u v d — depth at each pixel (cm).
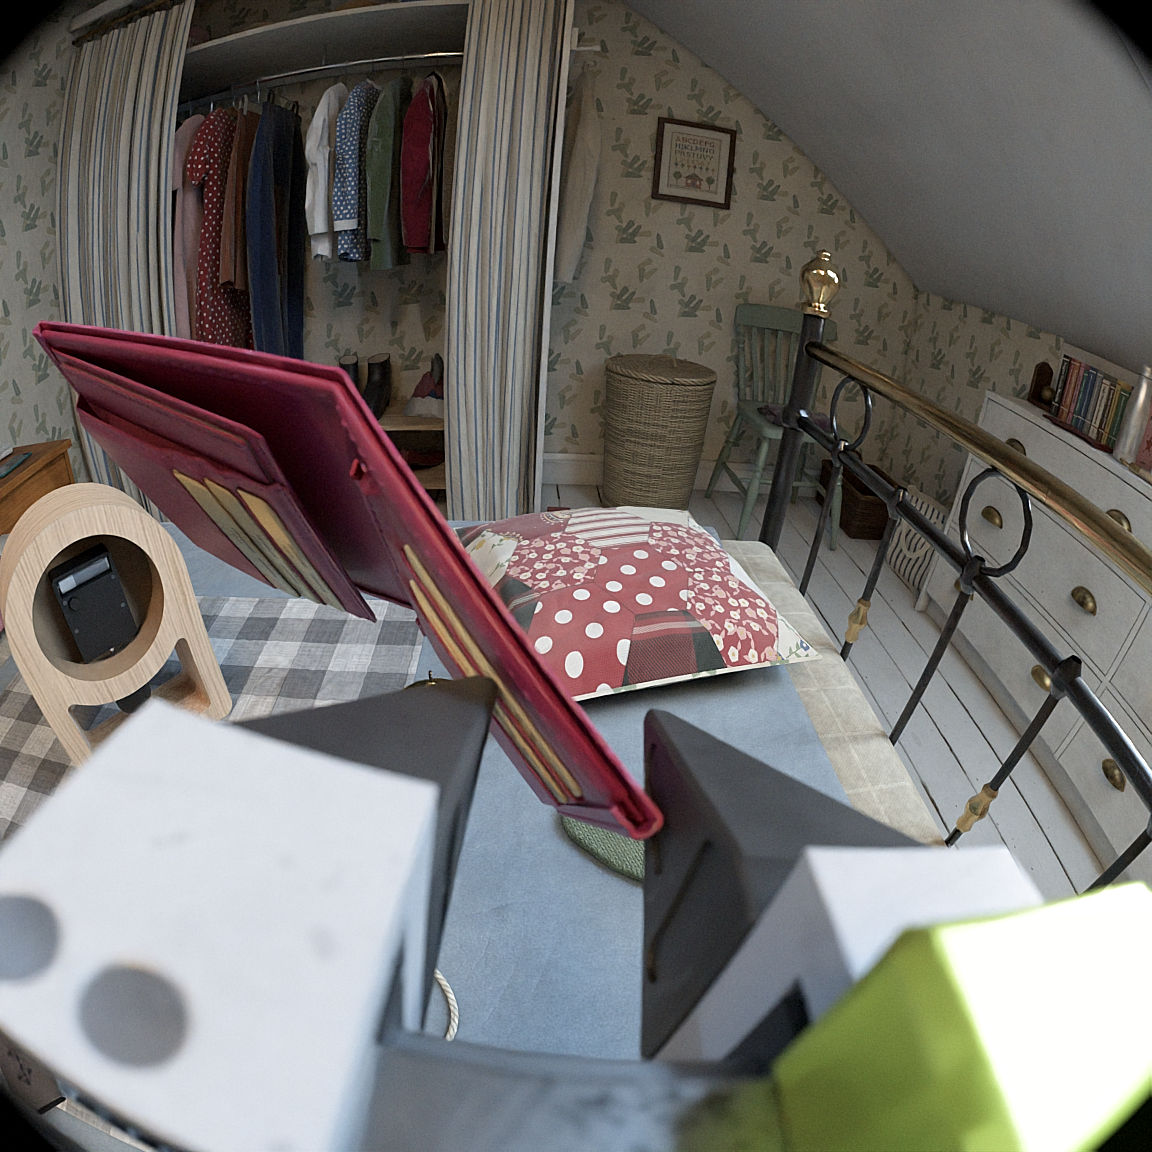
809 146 164.5
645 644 51.5
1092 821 94.9
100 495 33.0
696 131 168.4
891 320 212.3
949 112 87.5
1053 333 133.0
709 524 221.9
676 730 9.0
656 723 9.4
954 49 64.9
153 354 9.6
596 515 67.5
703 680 57.7
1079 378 115.1
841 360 62.5
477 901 36.2
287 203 150.3
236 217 135.9
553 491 236.8
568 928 34.9
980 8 47.4
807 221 189.4
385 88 116.6
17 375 111.3
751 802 6.2
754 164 176.6
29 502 95.5
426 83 117.6
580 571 57.4
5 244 87.8
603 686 49.8
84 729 42.0
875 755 50.6
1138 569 24.1
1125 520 90.4
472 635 9.6
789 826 5.6
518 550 61.7
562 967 32.3
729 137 169.7
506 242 138.2
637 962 32.9
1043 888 86.9
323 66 121.7
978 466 146.4
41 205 97.2
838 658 63.9
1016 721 131.1
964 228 131.7
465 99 113.6
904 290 204.7
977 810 38.5
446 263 192.3
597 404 227.9
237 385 10.2
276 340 165.5
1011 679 131.1
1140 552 24.1
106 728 40.5
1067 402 121.3
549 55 110.1
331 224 142.5
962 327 180.6
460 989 30.3
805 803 6.4
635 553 60.4
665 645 51.9
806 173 178.0
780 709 54.5
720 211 187.4
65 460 108.9
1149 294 74.4
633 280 201.5
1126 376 105.6
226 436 10.1
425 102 118.4
